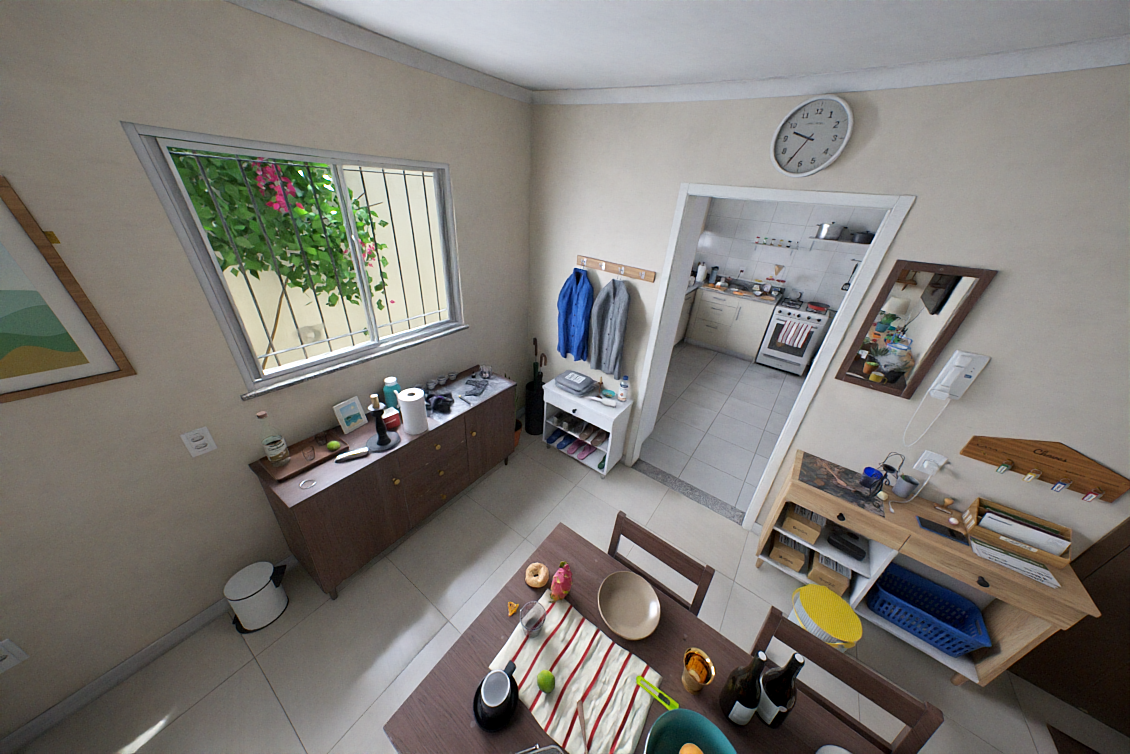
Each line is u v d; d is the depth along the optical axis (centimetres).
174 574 173.4
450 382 255.8
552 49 153.3
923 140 154.2
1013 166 145.2
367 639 188.3
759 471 318.8
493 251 258.7
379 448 192.8
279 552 207.6
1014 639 177.9
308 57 150.7
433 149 200.8
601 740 106.2
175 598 177.3
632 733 107.9
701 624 134.2
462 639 123.9
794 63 149.5
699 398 418.0
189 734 160.1
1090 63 131.1
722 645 129.2
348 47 159.5
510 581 141.2
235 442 172.5
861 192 168.6
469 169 222.3
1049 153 140.5
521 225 272.9
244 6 134.3
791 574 223.3
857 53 137.2
